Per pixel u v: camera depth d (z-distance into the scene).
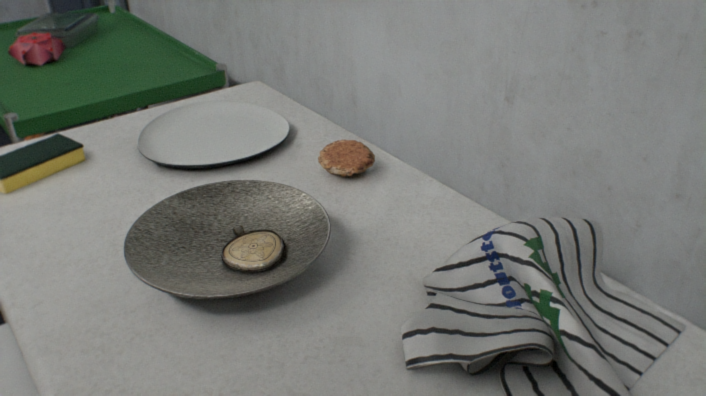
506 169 1.014
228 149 1.091
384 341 0.700
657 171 0.803
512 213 1.035
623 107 0.812
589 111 0.855
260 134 1.141
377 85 1.214
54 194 0.976
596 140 0.861
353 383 0.649
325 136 1.144
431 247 0.850
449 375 0.657
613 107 0.824
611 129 0.837
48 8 3.209
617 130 0.830
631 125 0.812
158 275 0.748
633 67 0.784
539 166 0.957
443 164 1.134
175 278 0.754
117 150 1.103
